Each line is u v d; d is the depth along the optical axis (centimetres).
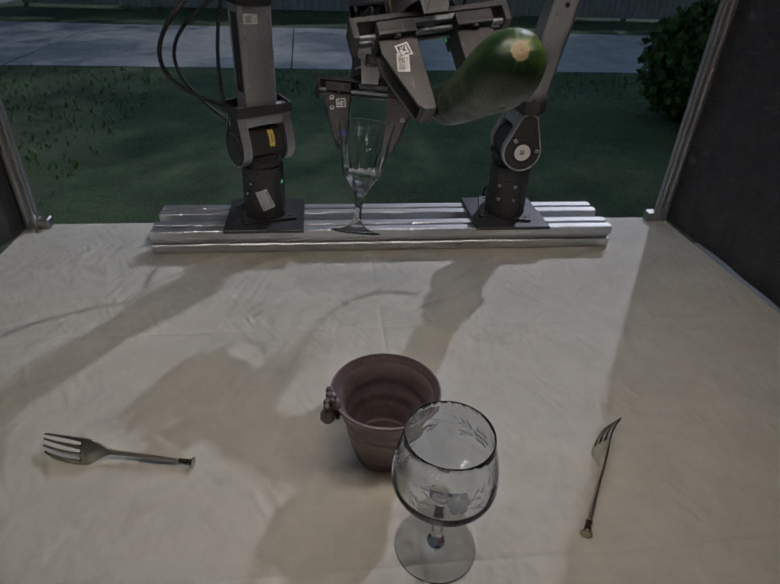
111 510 50.3
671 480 55.4
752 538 50.2
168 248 90.4
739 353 73.7
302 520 50.1
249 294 81.5
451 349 72.2
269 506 51.2
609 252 97.2
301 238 92.1
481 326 76.8
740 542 49.8
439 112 47.3
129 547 47.3
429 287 85.0
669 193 106.6
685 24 441.9
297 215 94.5
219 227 90.9
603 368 70.0
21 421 58.9
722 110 94.3
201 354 69.4
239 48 78.5
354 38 47.5
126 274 85.0
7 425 58.4
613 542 49.4
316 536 48.8
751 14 87.4
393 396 57.9
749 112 88.7
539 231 96.0
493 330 76.1
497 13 51.6
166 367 67.1
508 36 34.7
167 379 65.3
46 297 78.9
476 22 49.0
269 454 56.4
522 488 54.0
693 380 68.6
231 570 45.9
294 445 57.5
